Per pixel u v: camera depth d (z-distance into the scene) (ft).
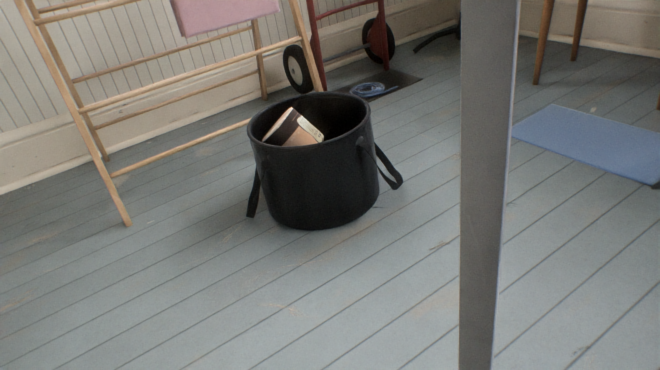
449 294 2.830
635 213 3.183
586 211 3.277
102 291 3.343
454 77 5.753
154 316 3.051
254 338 2.772
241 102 6.082
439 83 5.662
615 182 3.505
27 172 5.016
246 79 6.040
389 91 5.643
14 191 4.937
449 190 3.747
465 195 0.796
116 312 3.137
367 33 6.519
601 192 3.430
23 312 3.282
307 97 3.998
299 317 2.858
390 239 3.349
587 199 3.387
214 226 3.821
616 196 3.366
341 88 5.967
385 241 3.339
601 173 3.627
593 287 2.706
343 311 2.846
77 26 4.802
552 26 6.305
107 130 5.312
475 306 0.938
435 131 4.632
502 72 0.653
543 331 2.508
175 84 5.545
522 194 3.555
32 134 4.898
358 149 3.348
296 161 3.225
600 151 3.883
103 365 2.770
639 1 5.317
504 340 2.498
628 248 2.922
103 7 3.644
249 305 3.008
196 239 3.706
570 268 2.855
